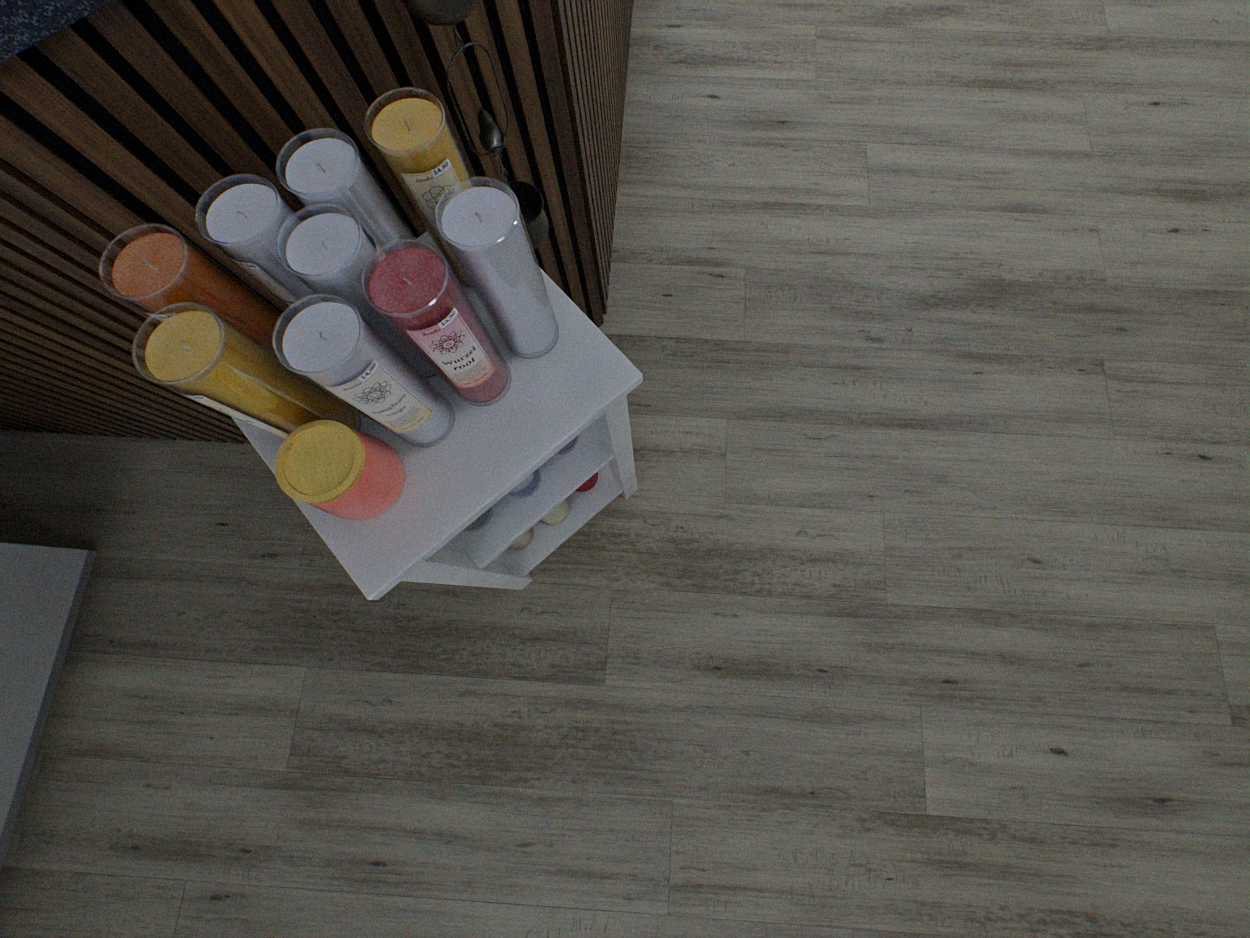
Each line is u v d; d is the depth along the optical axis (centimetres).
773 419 133.9
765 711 117.9
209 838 112.8
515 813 113.5
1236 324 139.2
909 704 118.1
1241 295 141.2
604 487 119.9
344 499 50.5
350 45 54.2
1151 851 111.1
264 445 61.3
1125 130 153.9
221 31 47.8
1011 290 142.0
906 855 111.2
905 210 148.1
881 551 126.0
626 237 146.6
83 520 129.0
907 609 122.9
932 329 139.5
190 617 123.5
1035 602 123.0
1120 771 114.6
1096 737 116.2
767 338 139.2
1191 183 149.5
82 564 118.1
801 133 154.4
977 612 122.6
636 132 154.9
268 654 121.5
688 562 125.7
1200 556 125.3
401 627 122.7
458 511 59.4
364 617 123.2
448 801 114.1
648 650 121.1
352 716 118.2
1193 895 109.2
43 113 43.4
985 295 141.7
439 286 43.5
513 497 89.1
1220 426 132.7
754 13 165.2
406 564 58.0
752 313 140.9
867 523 127.6
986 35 162.5
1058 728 116.7
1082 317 140.0
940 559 125.5
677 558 125.9
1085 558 125.3
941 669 119.7
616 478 114.0
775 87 158.4
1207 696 118.1
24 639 107.9
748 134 154.5
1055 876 110.1
